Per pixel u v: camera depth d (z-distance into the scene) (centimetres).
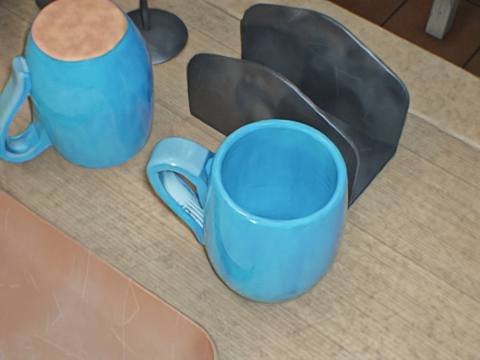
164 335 49.8
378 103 57.1
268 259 45.0
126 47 51.7
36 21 52.1
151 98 56.3
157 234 55.2
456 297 52.7
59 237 52.7
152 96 56.4
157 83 63.8
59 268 52.7
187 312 51.6
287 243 43.9
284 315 51.7
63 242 52.6
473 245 55.2
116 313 50.9
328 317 51.6
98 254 54.1
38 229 53.5
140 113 55.3
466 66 194.5
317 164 49.2
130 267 53.6
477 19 204.7
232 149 47.3
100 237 55.0
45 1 68.4
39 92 52.4
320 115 51.1
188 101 62.7
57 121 53.6
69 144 55.6
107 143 55.4
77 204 56.6
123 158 58.1
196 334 48.8
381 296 52.6
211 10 69.1
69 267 52.6
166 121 61.4
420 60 65.9
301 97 51.2
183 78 64.1
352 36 54.3
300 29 57.2
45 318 50.8
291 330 51.0
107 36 51.4
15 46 66.0
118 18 52.4
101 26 51.9
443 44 198.9
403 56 66.1
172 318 49.5
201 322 51.2
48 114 53.4
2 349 49.4
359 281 53.3
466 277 53.6
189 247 54.6
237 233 44.4
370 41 67.1
